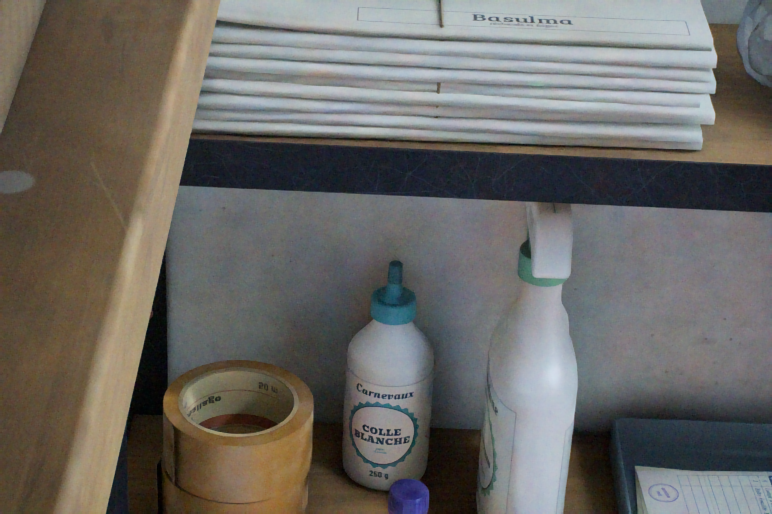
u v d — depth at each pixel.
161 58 0.291
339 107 1.052
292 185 1.061
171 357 1.387
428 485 1.345
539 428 1.211
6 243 0.240
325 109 1.052
